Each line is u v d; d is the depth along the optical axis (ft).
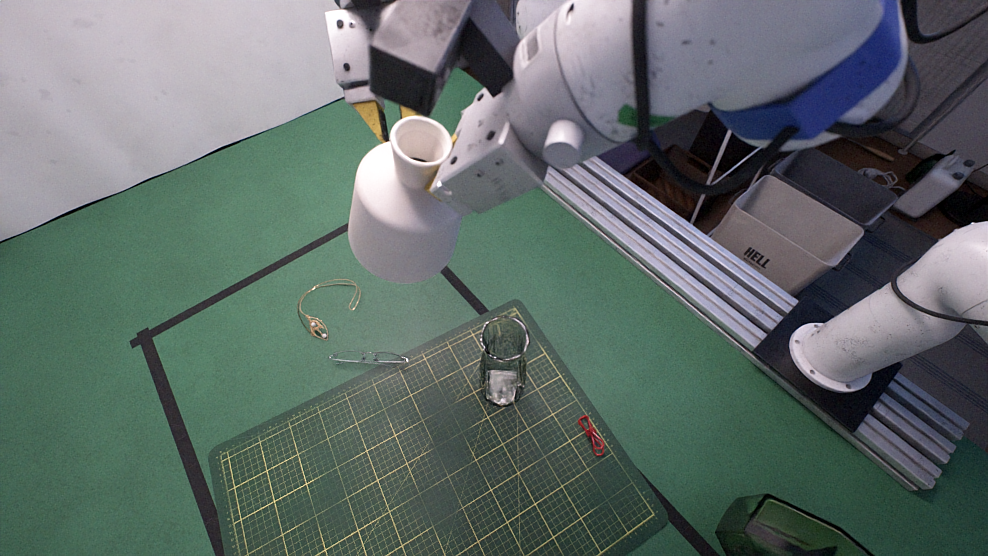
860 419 2.093
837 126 0.604
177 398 2.301
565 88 0.617
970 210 6.203
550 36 0.618
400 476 2.078
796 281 4.468
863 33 0.498
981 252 1.456
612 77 0.570
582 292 2.677
